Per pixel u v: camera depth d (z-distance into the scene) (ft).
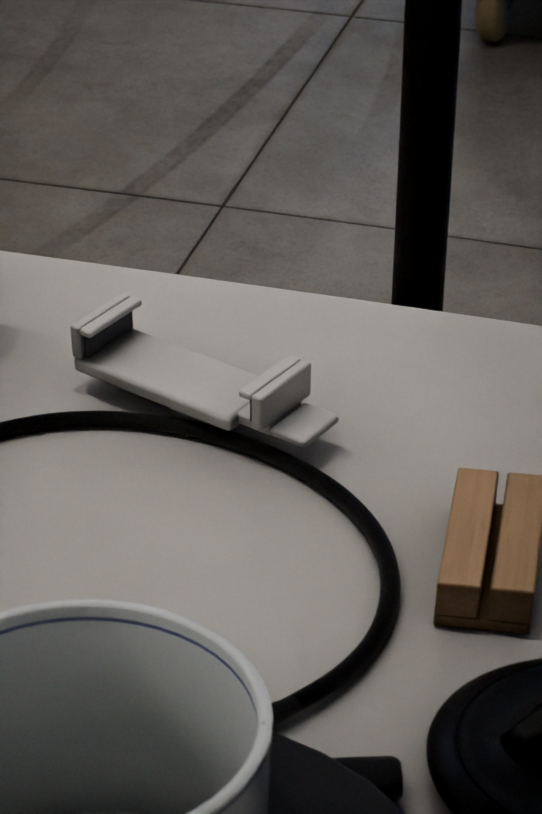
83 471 2.064
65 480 2.051
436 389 2.192
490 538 1.945
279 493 2.032
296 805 1.492
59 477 2.055
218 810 1.149
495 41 8.356
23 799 1.410
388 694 1.777
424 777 1.686
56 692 1.353
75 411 2.124
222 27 8.557
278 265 6.810
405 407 2.162
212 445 2.103
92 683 1.351
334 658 1.819
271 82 8.067
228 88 8.019
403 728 1.739
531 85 8.063
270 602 1.887
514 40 8.457
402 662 1.814
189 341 2.274
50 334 2.287
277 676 1.798
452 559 1.846
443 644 1.835
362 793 1.503
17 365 2.233
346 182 7.325
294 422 2.057
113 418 2.118
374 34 8.495
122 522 1.991
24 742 1.373
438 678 1.795
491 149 7.562
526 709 1.674
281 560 1.941
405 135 2.830
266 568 1.930
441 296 3.035
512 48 8.383
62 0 8.841
